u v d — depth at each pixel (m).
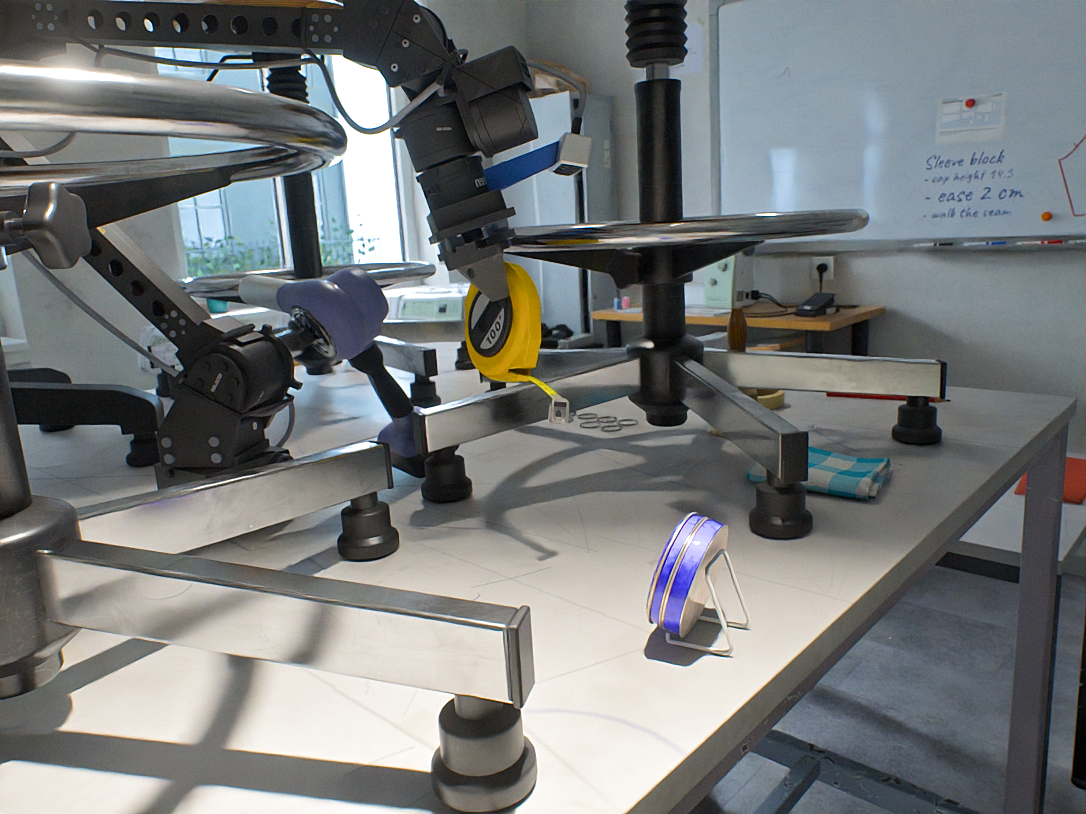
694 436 1.040
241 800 0.416
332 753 0.449
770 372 0.960
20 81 0.269
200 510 0.571
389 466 0.729
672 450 0.984
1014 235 2.677
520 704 0.391
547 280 3.710
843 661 2.332
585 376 0.916
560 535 0.740
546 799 0.404
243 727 0.477
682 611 0.511
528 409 0.886
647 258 0.929
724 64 3.236
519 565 0.681
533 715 0.473
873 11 2.833
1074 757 1.783
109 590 0.439
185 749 0.460
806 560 0.659
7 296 2.533
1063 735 1.962
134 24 0.717
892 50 2.816
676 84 0.899
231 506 0.592
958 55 2.685
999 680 2.199
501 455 1.004
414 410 0.919
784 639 0.541
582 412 1.201
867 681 2.228
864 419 1.074
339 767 0.437
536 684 0.505
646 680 0.502
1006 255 2.733
